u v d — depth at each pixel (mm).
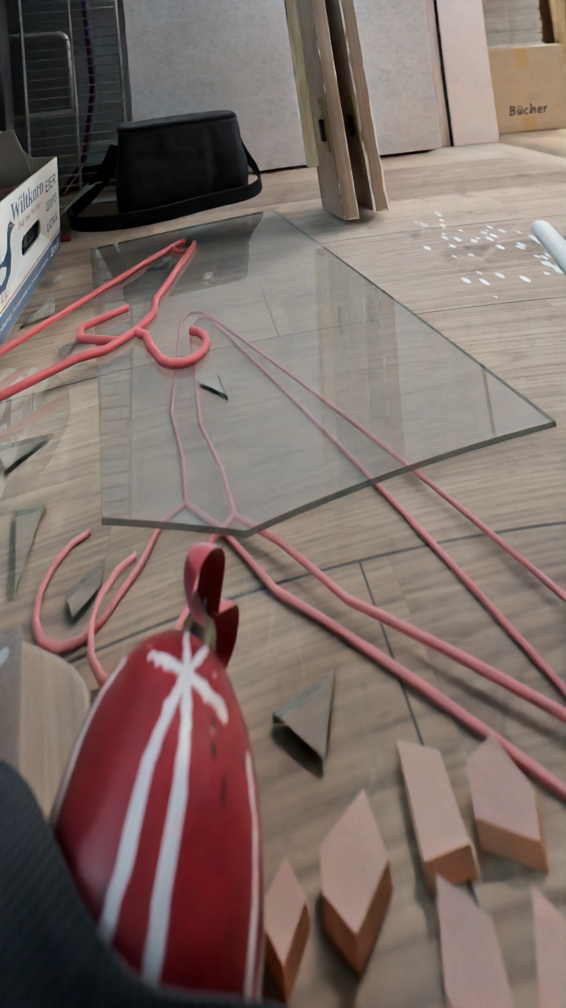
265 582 303
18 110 1113
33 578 326
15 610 314
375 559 312
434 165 1123
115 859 182
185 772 192
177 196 952
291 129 1185
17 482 389
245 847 193
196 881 181
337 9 879
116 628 296
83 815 190
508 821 231
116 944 175
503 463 367
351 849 226
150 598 306
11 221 605
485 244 697
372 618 288
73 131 1120
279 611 293
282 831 235
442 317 530
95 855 184
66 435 423
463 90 1312
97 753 198
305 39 893
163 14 1145
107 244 815
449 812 232
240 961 182
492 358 467
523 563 306
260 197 983
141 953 174
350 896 218
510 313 534
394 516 334
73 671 265
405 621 287
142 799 188
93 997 170
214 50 1162
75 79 1118
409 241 718
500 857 230
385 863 223
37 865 187
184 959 175
